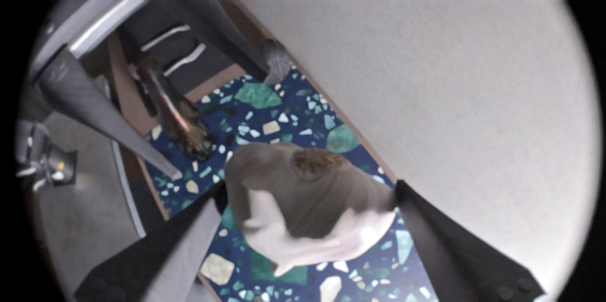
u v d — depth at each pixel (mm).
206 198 92
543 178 190
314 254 89
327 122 467
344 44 386
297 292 355
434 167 360
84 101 72
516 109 194
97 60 1354
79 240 337
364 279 369
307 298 352
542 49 138
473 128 260
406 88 327
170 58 499
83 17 73
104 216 367
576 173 145
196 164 419
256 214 87
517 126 201
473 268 50
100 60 1377
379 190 94
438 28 229
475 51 206
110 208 375
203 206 86
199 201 89
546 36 127
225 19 103
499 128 225
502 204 263
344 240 83
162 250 59
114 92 547
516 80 179
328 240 83
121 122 79
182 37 524
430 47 254
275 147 108
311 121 466
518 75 175
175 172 85
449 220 74
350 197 86
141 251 57
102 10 83
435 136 326
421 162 383
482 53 200
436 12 219
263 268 366
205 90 476
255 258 371
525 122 190
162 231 68
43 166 290
